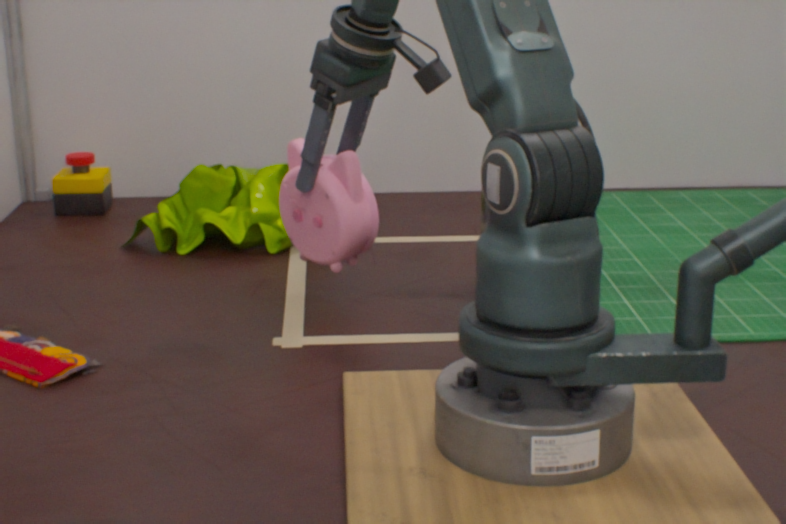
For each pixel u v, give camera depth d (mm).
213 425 919
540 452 779
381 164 1661
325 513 784
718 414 934
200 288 1253
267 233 1370
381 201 1624
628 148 1674
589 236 791
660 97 1654
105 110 1617
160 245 1388
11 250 1398
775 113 1670
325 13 1593
